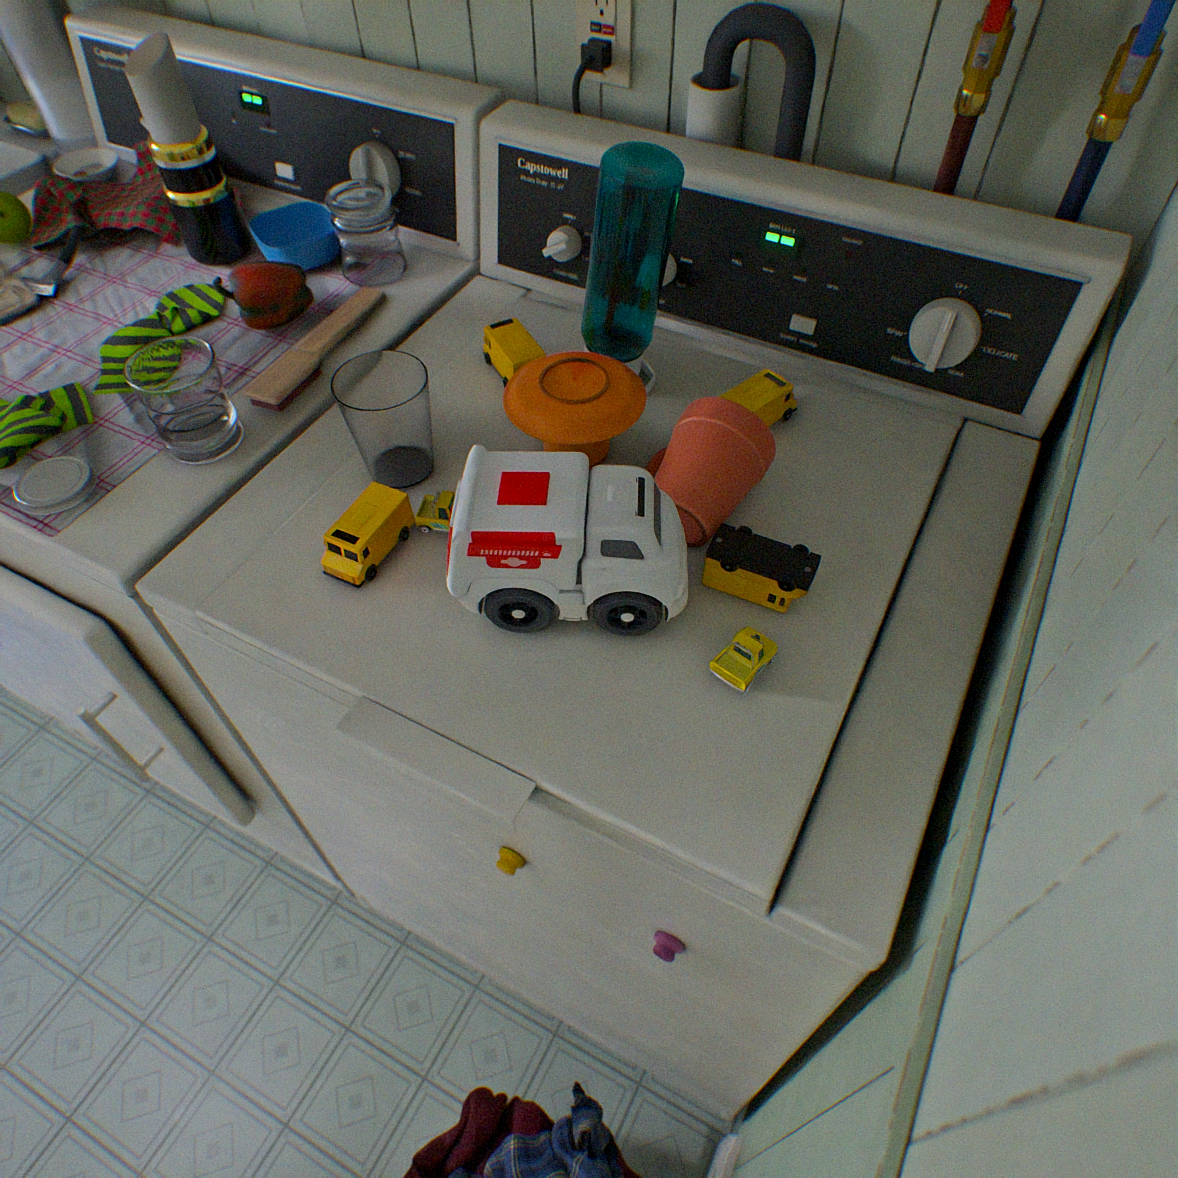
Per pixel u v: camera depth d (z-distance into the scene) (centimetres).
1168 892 25.3
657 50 93.1
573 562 62.4
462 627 70.1
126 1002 138.3
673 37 91.5
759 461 73.3
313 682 69.4
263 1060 132.9
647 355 92.8
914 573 74.9
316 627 70.3
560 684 66.5
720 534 70.5
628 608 66.5
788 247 86.2
